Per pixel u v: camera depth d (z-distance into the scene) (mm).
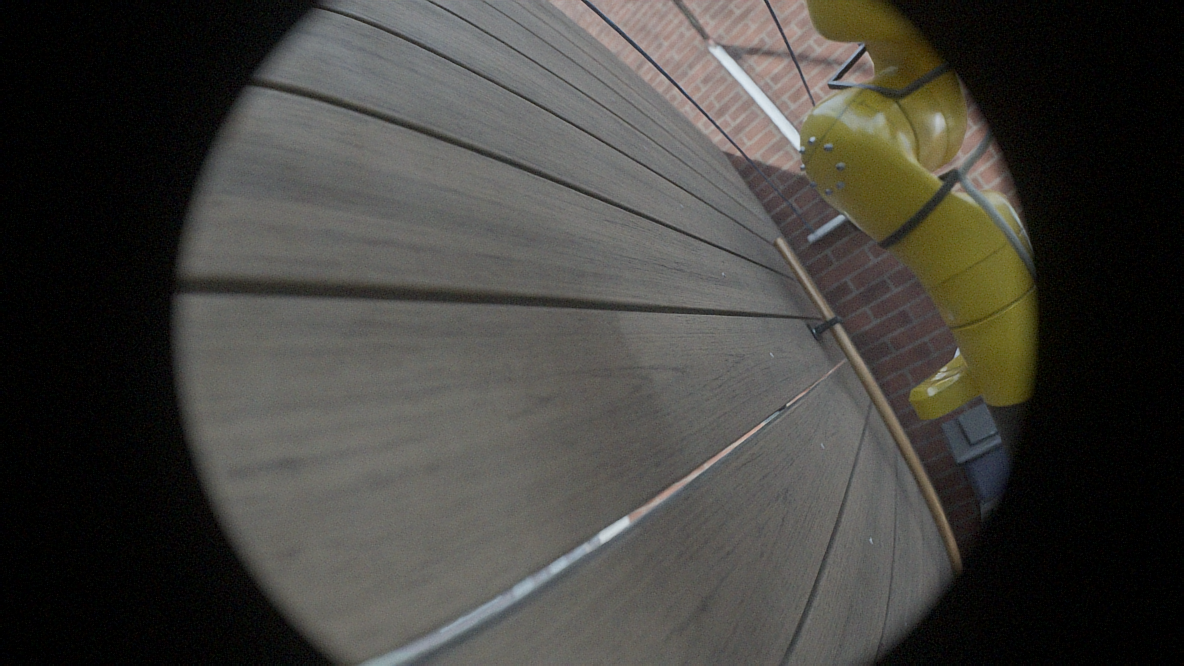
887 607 346
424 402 136
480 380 158
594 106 521
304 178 145
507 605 128
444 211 196
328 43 197
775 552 244
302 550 88
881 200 189
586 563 148
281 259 123
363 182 167
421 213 184
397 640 91
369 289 146
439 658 96
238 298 107
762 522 253
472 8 408
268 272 118
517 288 205
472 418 146
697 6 1641
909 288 1180
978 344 174
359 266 145
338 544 95
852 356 735
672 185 583
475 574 116
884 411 696
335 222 147
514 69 385
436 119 235
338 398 116
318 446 104
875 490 516
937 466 1115
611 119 545
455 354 156
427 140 217
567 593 134
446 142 238
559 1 2238
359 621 87
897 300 1204
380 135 191
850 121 181
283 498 91
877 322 1245
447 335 158
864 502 447
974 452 735
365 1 252
